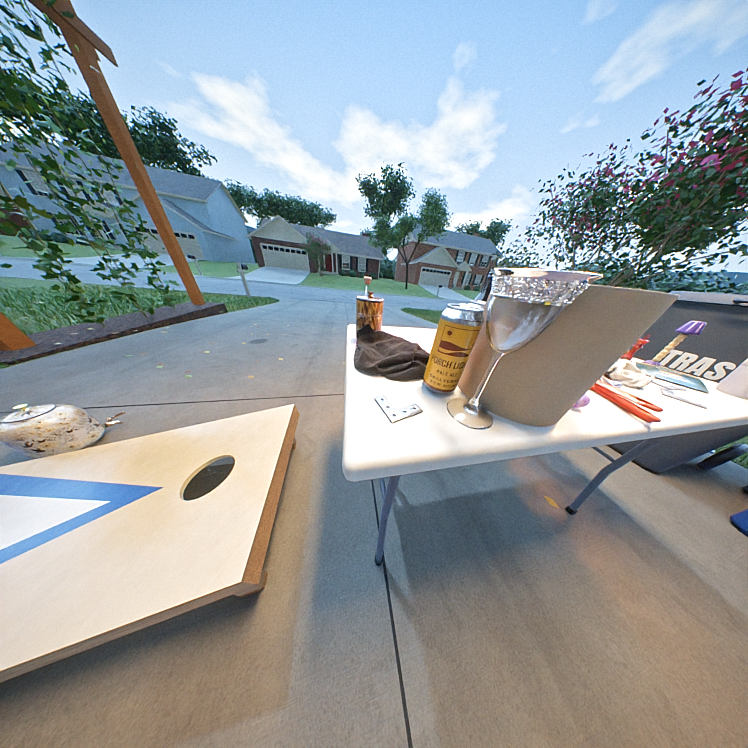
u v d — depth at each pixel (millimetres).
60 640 323
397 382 336
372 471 192
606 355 199
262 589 531
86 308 1961
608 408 336
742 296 767
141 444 711
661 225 2473
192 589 365
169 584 374
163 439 725
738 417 369
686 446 940
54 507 526
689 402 389
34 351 1512
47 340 1692
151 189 2626
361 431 222
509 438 240
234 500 506
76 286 1909
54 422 733
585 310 182
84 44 1970
